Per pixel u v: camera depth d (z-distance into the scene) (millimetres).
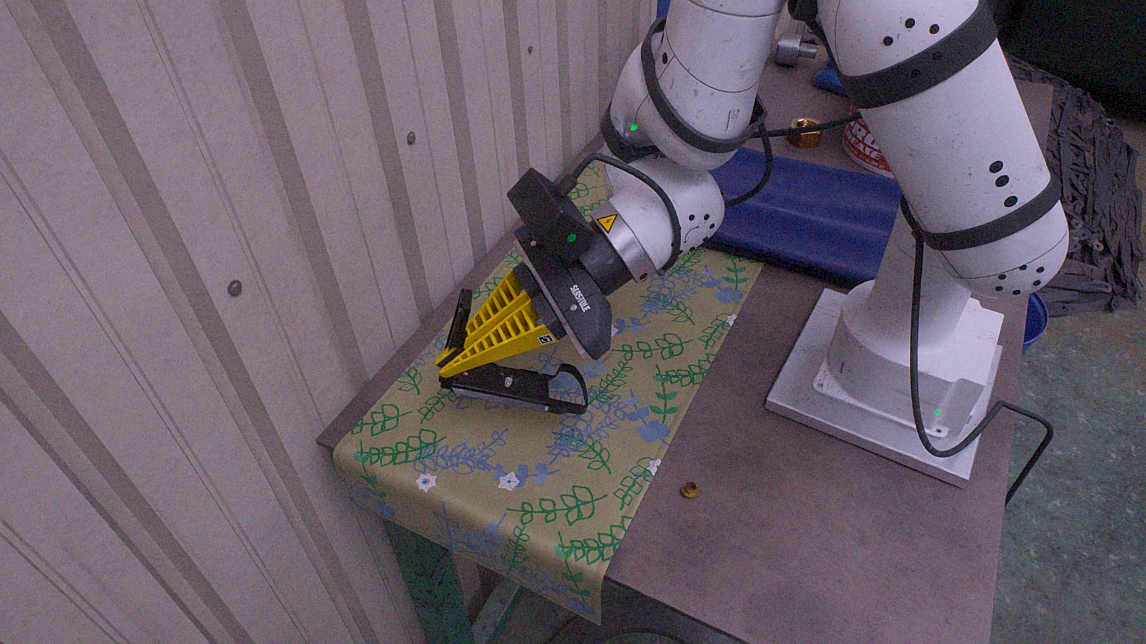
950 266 527
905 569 641
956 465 694
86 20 461
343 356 824
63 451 556
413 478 716
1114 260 2085
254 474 724
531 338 651
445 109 824
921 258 595
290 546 812
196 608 736
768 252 913
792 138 1128
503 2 889
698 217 634
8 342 488
